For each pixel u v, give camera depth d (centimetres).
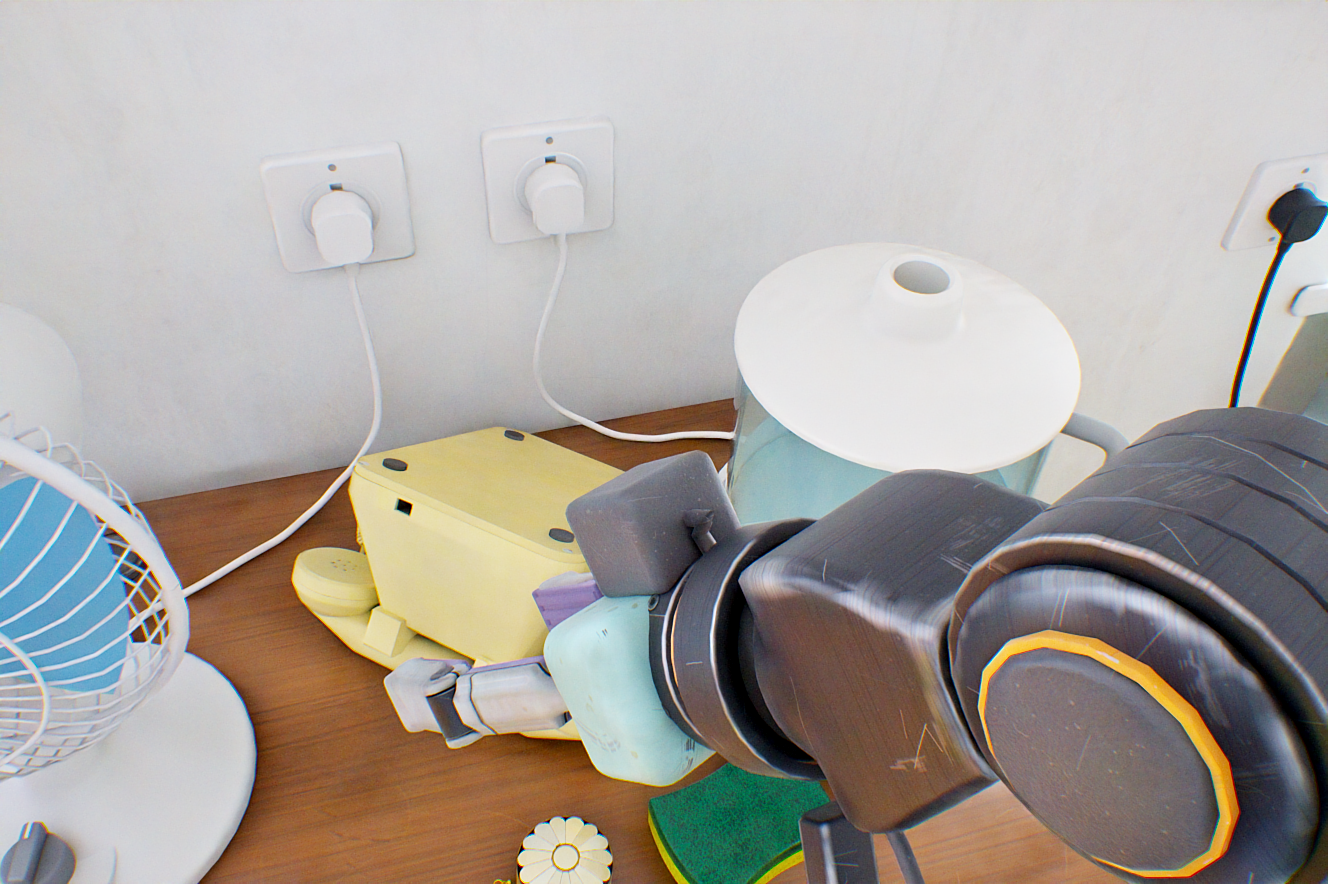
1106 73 78.9
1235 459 13.3
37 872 56.5
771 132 74.9
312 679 69.4
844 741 17.2
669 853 60.0
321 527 77.8
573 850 59.1
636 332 84.0
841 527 17.6
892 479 19.0
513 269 77.0
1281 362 119.2
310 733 66.8
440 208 72.2
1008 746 13.3
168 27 60.1
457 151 69.7
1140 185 87.3
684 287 82.2
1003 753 13.5
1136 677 11.8
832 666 16.7
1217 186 89.6
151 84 61.9
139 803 60.5
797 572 16.7
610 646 21.0
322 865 61.3
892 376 52.4
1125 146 84.1
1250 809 11.6
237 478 83.4
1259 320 103.1
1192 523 12.3
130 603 51.8
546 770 65.5
